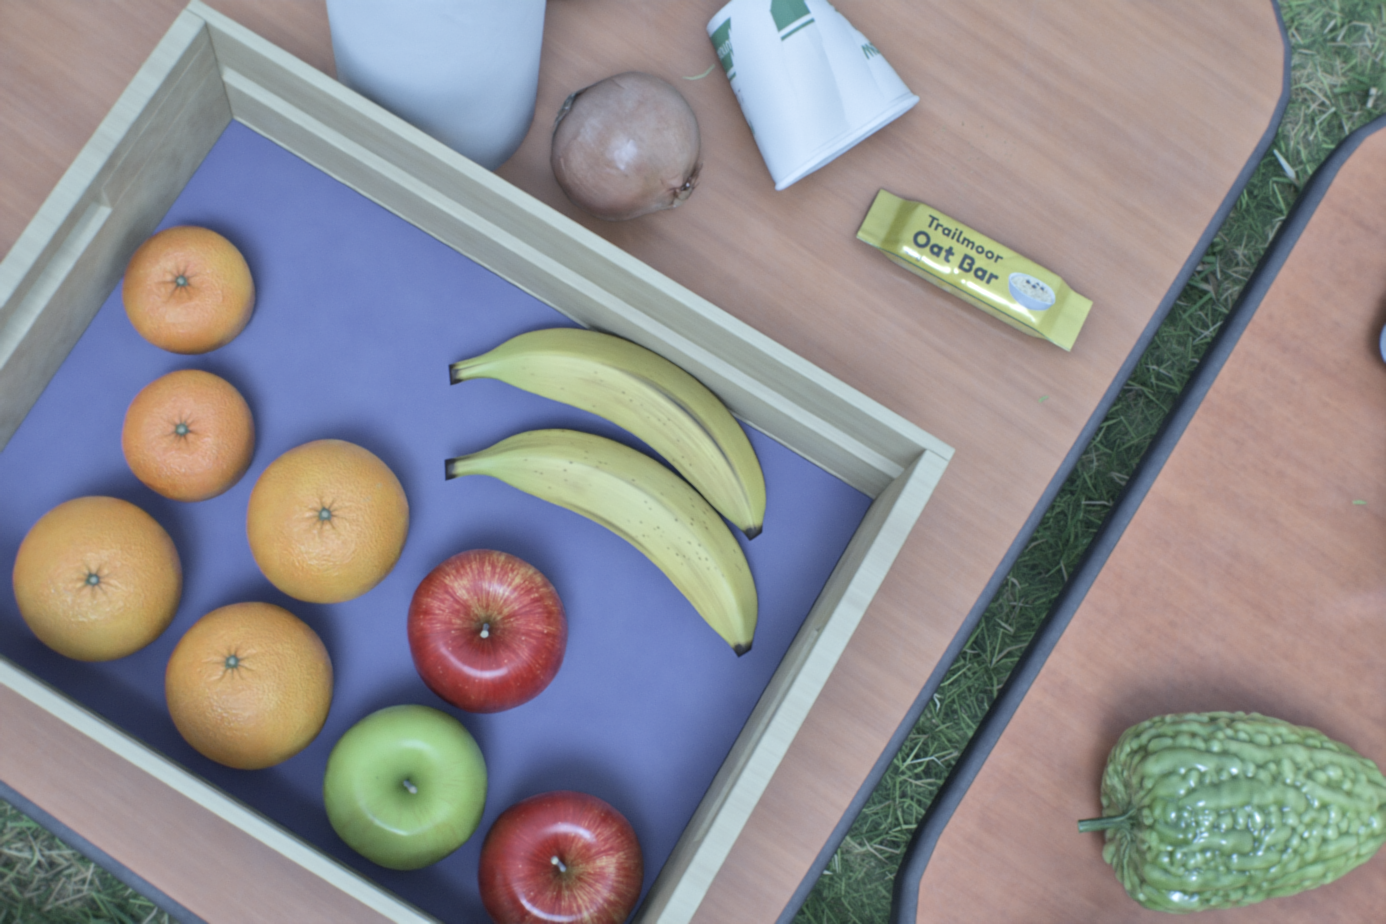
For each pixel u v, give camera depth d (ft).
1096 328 3.398
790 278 3.350
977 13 3.494
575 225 2.901
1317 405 3.419
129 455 3.003
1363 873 3.258
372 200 3.264
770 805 3.165
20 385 3.017
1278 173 6.183
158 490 3.016
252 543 2.959
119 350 3.152
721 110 3.397
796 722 2.783
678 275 3.327
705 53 3.416
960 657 5.730
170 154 3.074
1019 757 3.229
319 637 2.988
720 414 3.150
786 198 3.379
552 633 2.947
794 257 3.359
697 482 3.136
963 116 3.449
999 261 3.329
